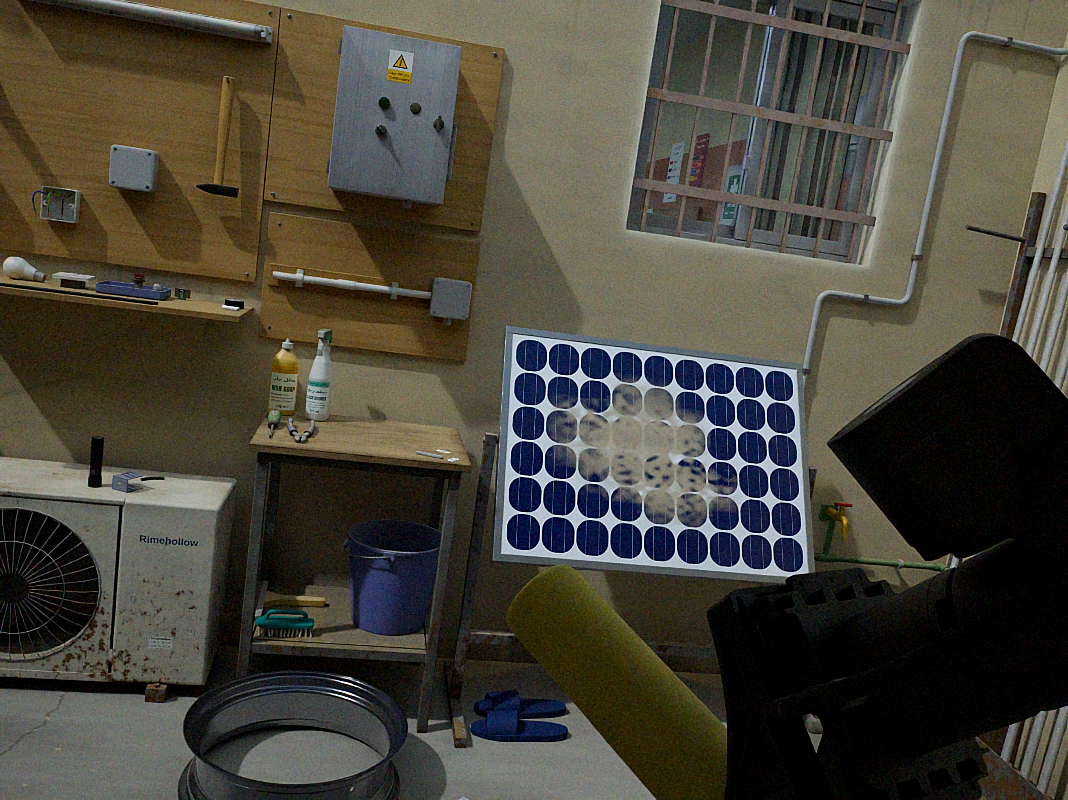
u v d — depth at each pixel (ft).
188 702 7.964
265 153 8.234
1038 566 0.977
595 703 1.480
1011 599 0.951
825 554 9.827
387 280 8.593
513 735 8.078
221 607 8.516
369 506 9.062
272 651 7.656
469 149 8.522
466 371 8.969
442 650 9.476
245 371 8.620
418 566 8.001
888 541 10.107
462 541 9.290
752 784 1.256
